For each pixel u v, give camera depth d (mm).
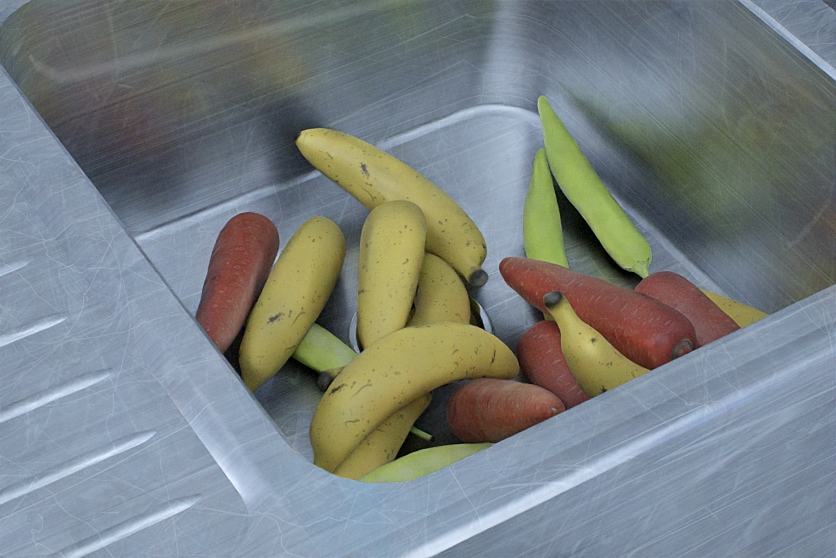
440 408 1208
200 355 955
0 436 924
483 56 1384
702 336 1173
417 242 1184
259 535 881
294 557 870
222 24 1245
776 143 1186
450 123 1399
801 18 1157
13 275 1000
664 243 1315
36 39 1174
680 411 934
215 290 1194
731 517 1022
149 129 1261
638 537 981
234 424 924
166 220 1312
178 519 891
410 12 1326
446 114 1399
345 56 1317
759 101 1188
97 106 1228
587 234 1321
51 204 1030
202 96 1269
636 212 1335
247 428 922
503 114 1407
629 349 1159
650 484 943
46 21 1172
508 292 1280
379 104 1359
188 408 936
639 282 1290
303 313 1196
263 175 1337
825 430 1020
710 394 942
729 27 1189
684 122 1260
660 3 1241
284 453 912
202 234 1312
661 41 1253
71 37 1189
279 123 1318
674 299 1188
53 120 1214
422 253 1189
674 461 942
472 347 1152
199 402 934
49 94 1201
